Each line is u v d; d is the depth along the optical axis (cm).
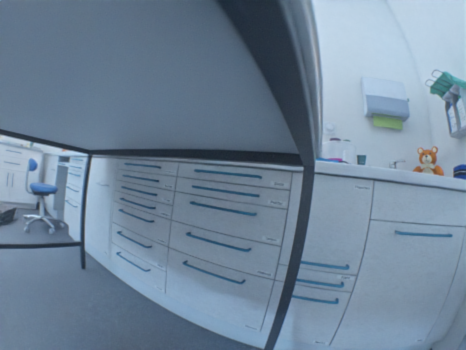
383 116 89.2
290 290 45.9
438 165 60.9
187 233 77.7
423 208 42.3
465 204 31.3
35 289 58.6
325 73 111.5
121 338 56.5
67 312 57.0
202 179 81.6
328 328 51.0
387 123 88.2
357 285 50.0
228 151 59.9
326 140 108.8
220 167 78.4
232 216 73.8
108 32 12.0
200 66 18.1
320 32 113.9
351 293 50.9
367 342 41.8
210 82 21.3
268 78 13.8
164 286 84.6
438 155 66.9
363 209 53.4
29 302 47.1
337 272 54.2
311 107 22.0
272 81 14.1
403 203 46.6
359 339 43.9
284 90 15.2
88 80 20.7
